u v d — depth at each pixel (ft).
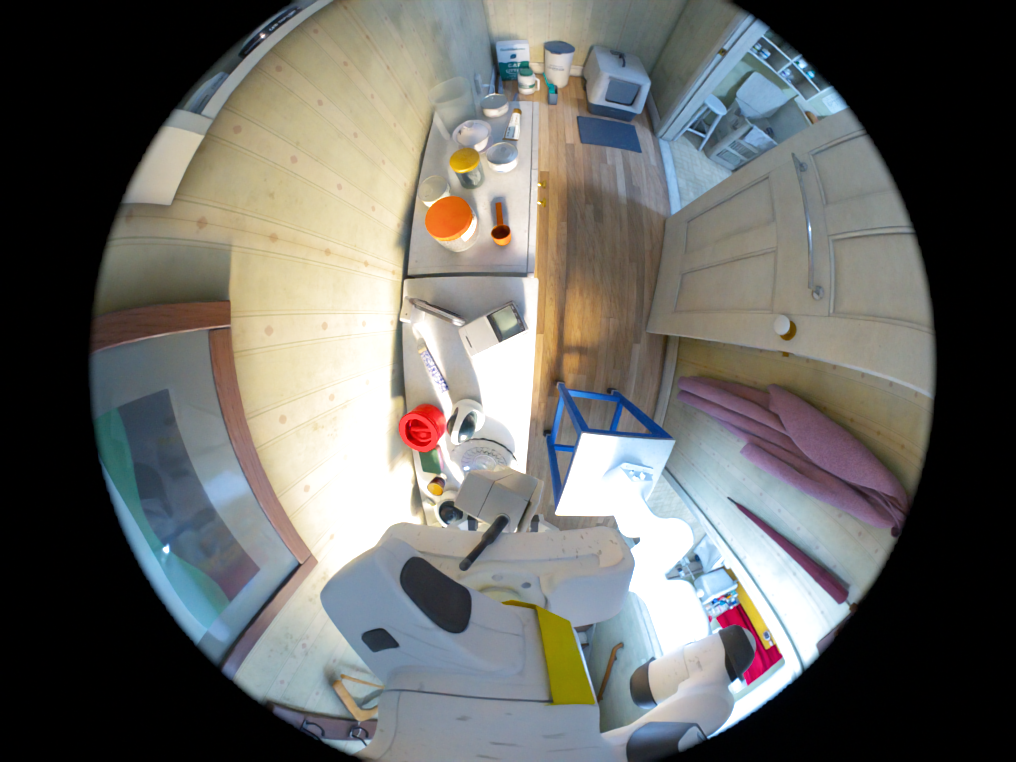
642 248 3.785
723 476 2.141
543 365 4.400
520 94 3.101
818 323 0.735
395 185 1.320
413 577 0.168
